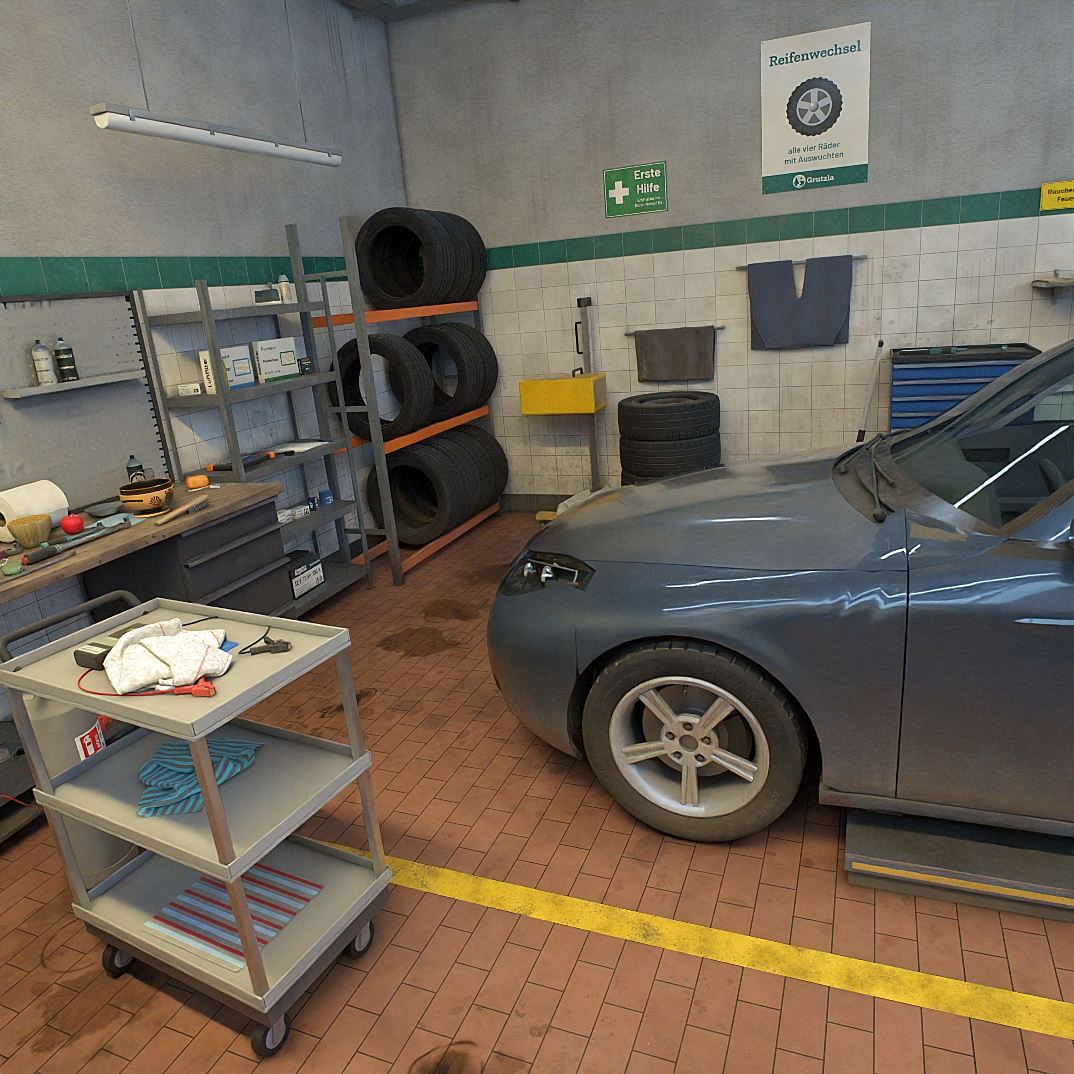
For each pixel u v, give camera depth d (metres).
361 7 4.870
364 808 1.961
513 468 5.985
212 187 3.971
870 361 4.824
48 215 3.172
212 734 2.129
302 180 4.602
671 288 5.137
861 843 2.127
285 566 3.638
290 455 4.081
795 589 2.018
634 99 4.871
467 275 5.157
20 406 3.069
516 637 2.453
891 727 2.004
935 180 4.409
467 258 5.107
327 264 4.835
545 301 5.485
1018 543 1.848
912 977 1.832
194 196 3.867
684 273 5.077
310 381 4.137
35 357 3.062
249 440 4.277
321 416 4.563
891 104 4.375
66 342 3.239
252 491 3.423
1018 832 2.107
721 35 4.584
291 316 4.551
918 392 4.331
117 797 1.876
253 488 3.482
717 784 2.370
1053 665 1.799
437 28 5.186
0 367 2.989
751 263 4.907
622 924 2.073
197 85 3.851
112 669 1.719
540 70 5.026
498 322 5.665
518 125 5.187
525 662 2.435
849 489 2.511
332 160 4.102
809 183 4.651
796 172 4.659
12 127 3.016
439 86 5.302
